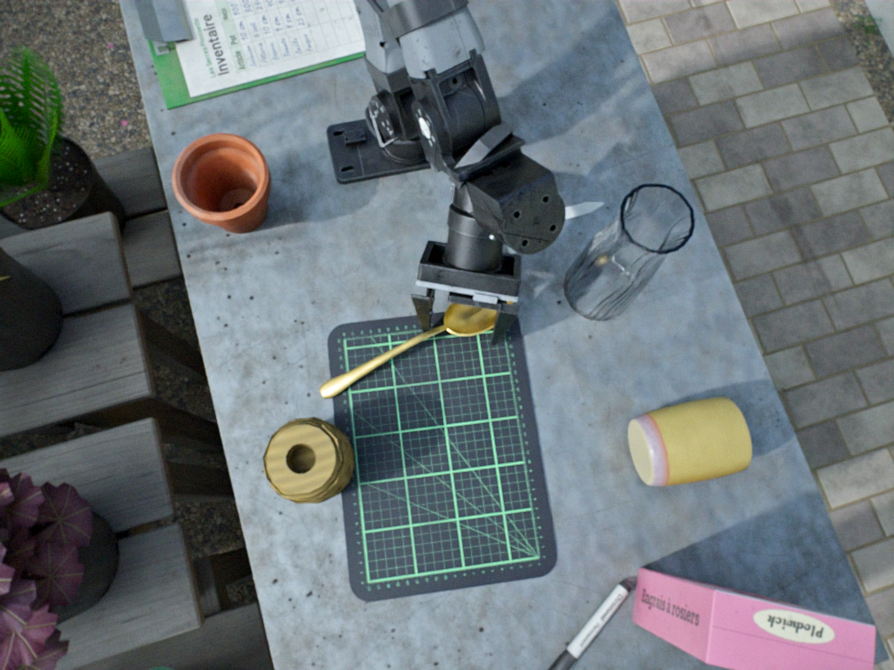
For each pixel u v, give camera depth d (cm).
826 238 180.5
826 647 53.3
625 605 71.4
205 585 114.2
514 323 77.8
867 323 175.7
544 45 86.9
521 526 72.6
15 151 94.6
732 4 196.5
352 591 70.3
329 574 70.8
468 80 56.4
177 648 109.8
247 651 110.1
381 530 71.9
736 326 79.2
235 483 72.6
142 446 87.7
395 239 79.8
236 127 82.3
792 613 53.8
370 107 73.7
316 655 69.0
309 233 79.5
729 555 73.1
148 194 127.7
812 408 169.5
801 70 192.4
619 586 70.9
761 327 173.9
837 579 73.0
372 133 76.7
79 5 187.3
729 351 78.4
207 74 83.2
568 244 80.6
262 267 78.3
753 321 174.4
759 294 176.0
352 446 73.8
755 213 181.4
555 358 77.3
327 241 79.4
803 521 74.3
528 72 85.8
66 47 184.2
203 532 156.7
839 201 183.3
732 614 53.5
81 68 182.9
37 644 62.2
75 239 93.8
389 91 66.4
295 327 76.8
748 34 194.3
